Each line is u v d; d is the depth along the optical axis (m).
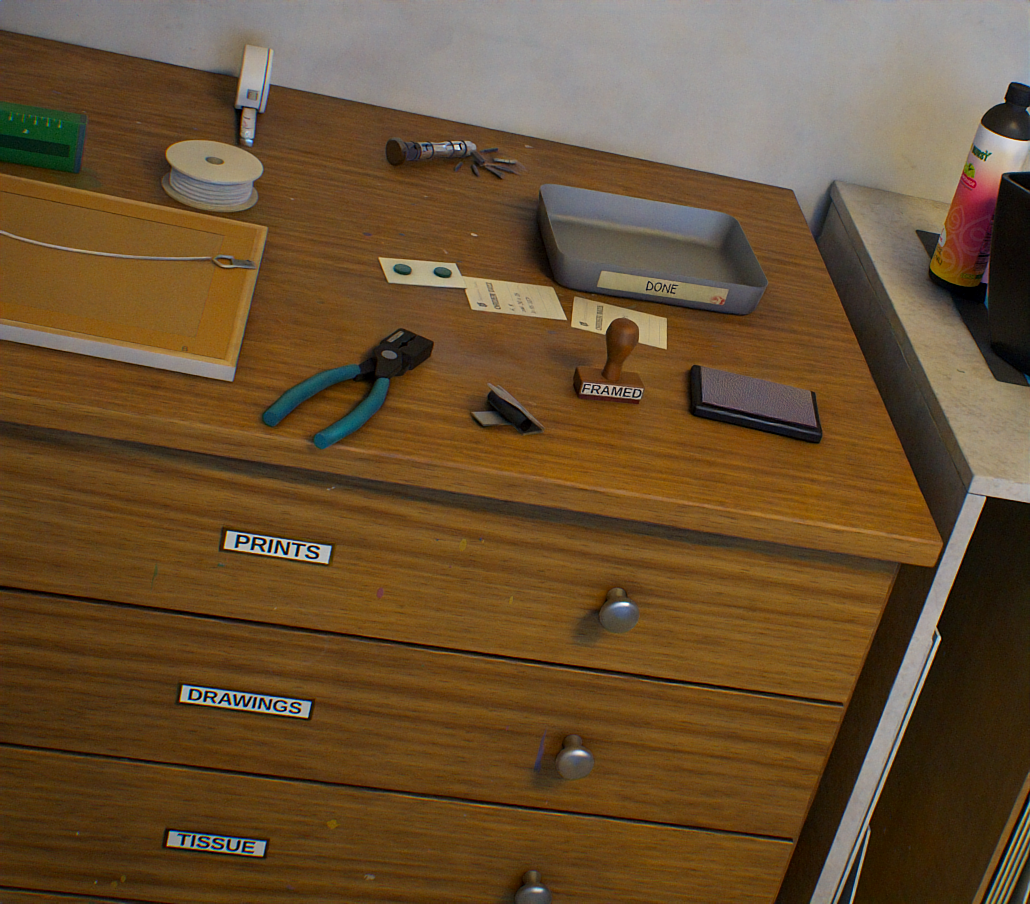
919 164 2.127
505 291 1.706
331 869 1.625
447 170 1.909
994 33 2.066
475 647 1.538
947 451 1.658
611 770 1.613
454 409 1.503
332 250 1.689
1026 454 1.650
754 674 1.585
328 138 1.901
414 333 1.567
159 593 1.478
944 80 2.084
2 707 1.508
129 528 1.448
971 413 1.692
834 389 1.709
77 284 1.493
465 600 1.516
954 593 2.048
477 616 1.524
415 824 1.614
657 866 1.669
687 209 1.899
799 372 1.720
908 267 1.950
